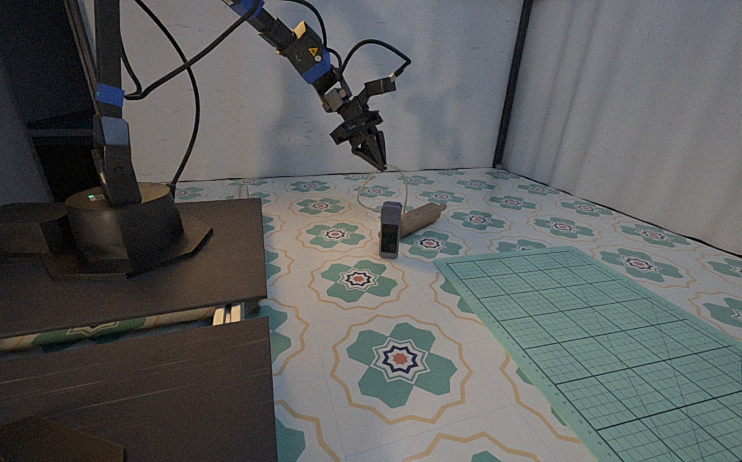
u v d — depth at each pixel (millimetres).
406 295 474
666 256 621
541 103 1046
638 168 793
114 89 419
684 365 368
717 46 636
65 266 427
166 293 398
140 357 307
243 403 268
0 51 1353
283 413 300
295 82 926
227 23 828
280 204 796
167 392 274
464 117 1150
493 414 307
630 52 781
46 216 460
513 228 716
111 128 418
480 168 1230
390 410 307
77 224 429
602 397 326
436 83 1069
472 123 1167
